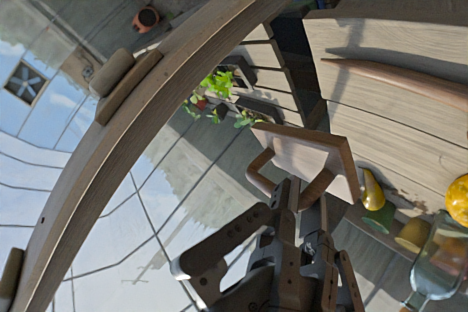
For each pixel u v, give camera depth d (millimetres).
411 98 152
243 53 458
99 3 1559
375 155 294
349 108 255
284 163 211
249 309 57
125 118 123
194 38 130
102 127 139
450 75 98
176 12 1611
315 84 1019
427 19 87
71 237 151
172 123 1818
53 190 178
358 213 508
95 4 1536
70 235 149
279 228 91
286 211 102
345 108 262
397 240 356
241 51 455
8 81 1191
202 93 866
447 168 166
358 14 134
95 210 163
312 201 127
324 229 107
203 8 210
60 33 1432
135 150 172
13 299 110
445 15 78
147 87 125
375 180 339
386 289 422
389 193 353
